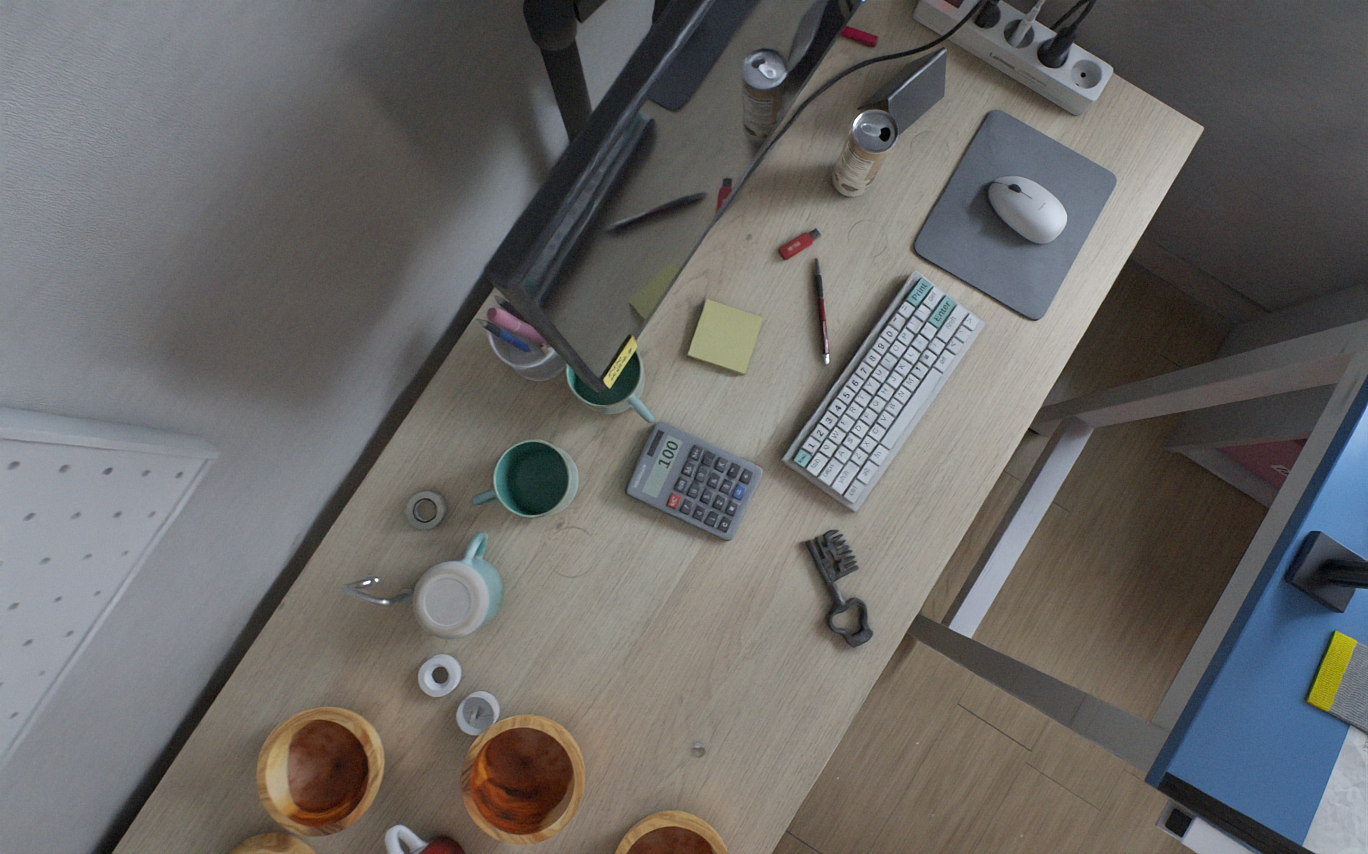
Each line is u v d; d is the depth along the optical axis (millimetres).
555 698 902
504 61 729
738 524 912
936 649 1399
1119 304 1701
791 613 913
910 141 974
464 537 920
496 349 869
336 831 825
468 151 767
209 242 524
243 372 643
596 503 925
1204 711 724
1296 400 1348
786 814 889
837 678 905
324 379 770
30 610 533
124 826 945
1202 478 1661
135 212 456
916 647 1623
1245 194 1364
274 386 696
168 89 429
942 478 930
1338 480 747
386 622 910
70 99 383
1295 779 718
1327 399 1275
